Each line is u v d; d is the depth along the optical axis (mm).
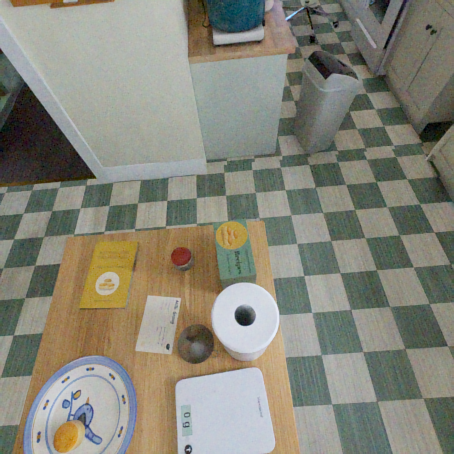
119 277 823
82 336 760
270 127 2011
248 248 721
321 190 2037
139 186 2179
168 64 1443
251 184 2111
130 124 1760
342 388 1410
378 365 1450
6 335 1664
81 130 1778
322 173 2116
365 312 1587
